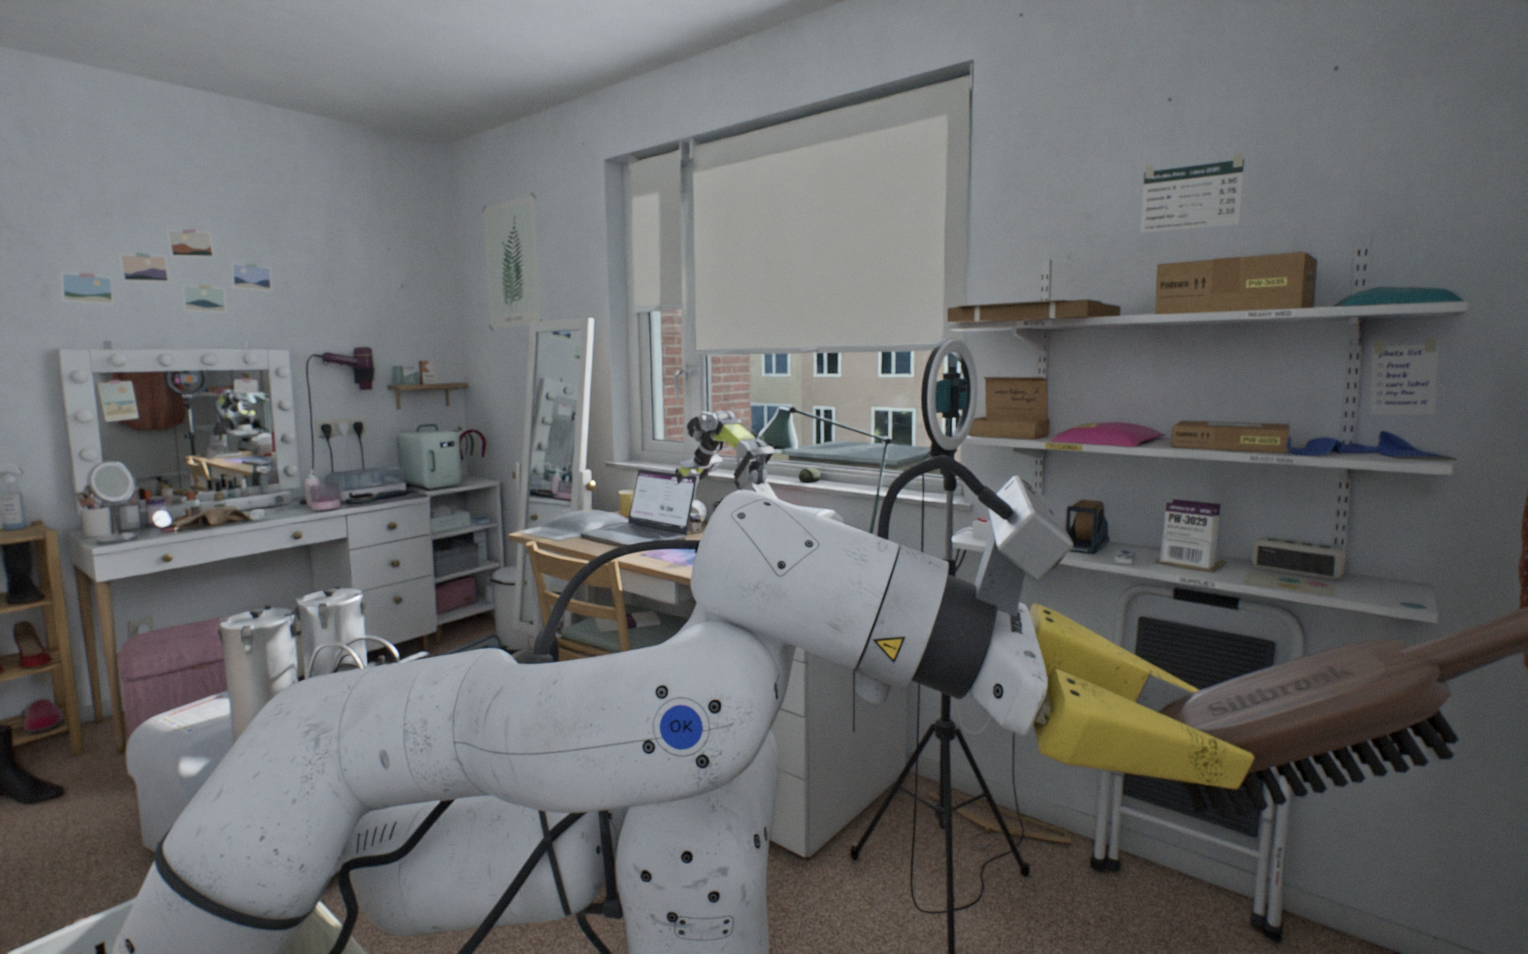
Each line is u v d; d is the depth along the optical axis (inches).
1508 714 61.92
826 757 81.69
